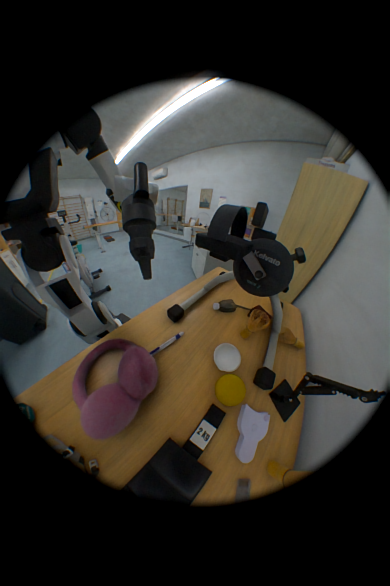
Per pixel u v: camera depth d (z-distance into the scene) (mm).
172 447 96
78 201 2776
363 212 155
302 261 181
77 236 3543
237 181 1823
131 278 1673
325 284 348
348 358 125
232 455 92
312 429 93
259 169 1415
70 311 288
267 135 850
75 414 92
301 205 356
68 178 1911
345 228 266
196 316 372
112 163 193
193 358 258
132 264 2066
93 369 177
